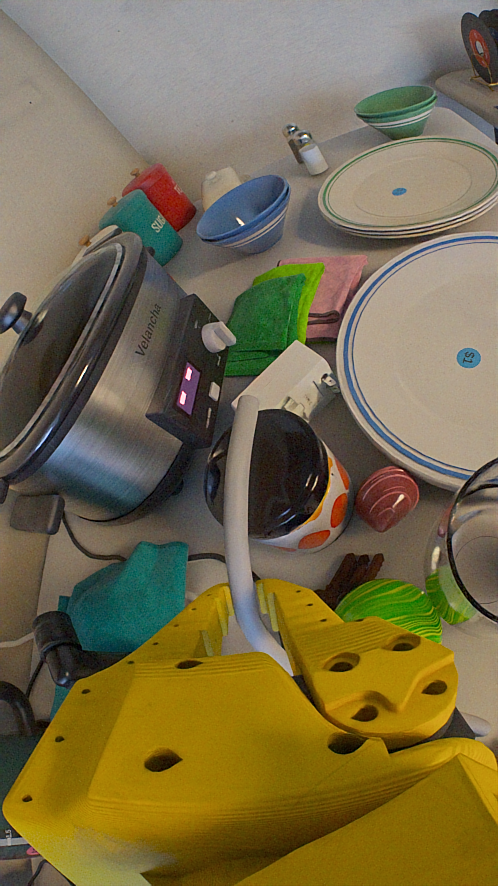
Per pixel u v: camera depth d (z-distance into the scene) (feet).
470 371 0.839
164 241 2.047
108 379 0.895
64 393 0.801
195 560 1.083
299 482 0.701
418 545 0.785
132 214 1.831
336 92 2.360
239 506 0.376
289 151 2.969
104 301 0.935
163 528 1.204
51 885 0.639
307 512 0.703
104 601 0.916
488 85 1.415
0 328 0.937
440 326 0.938
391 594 0.614
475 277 0.938
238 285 1.612
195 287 1.807
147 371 1.003
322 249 1.433
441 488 0.813
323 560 0.889
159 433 1.060
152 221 1.939
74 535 1.446
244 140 2.884
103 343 0.856
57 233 2.046
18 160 1.732
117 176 2.658
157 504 1.154
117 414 0.935
